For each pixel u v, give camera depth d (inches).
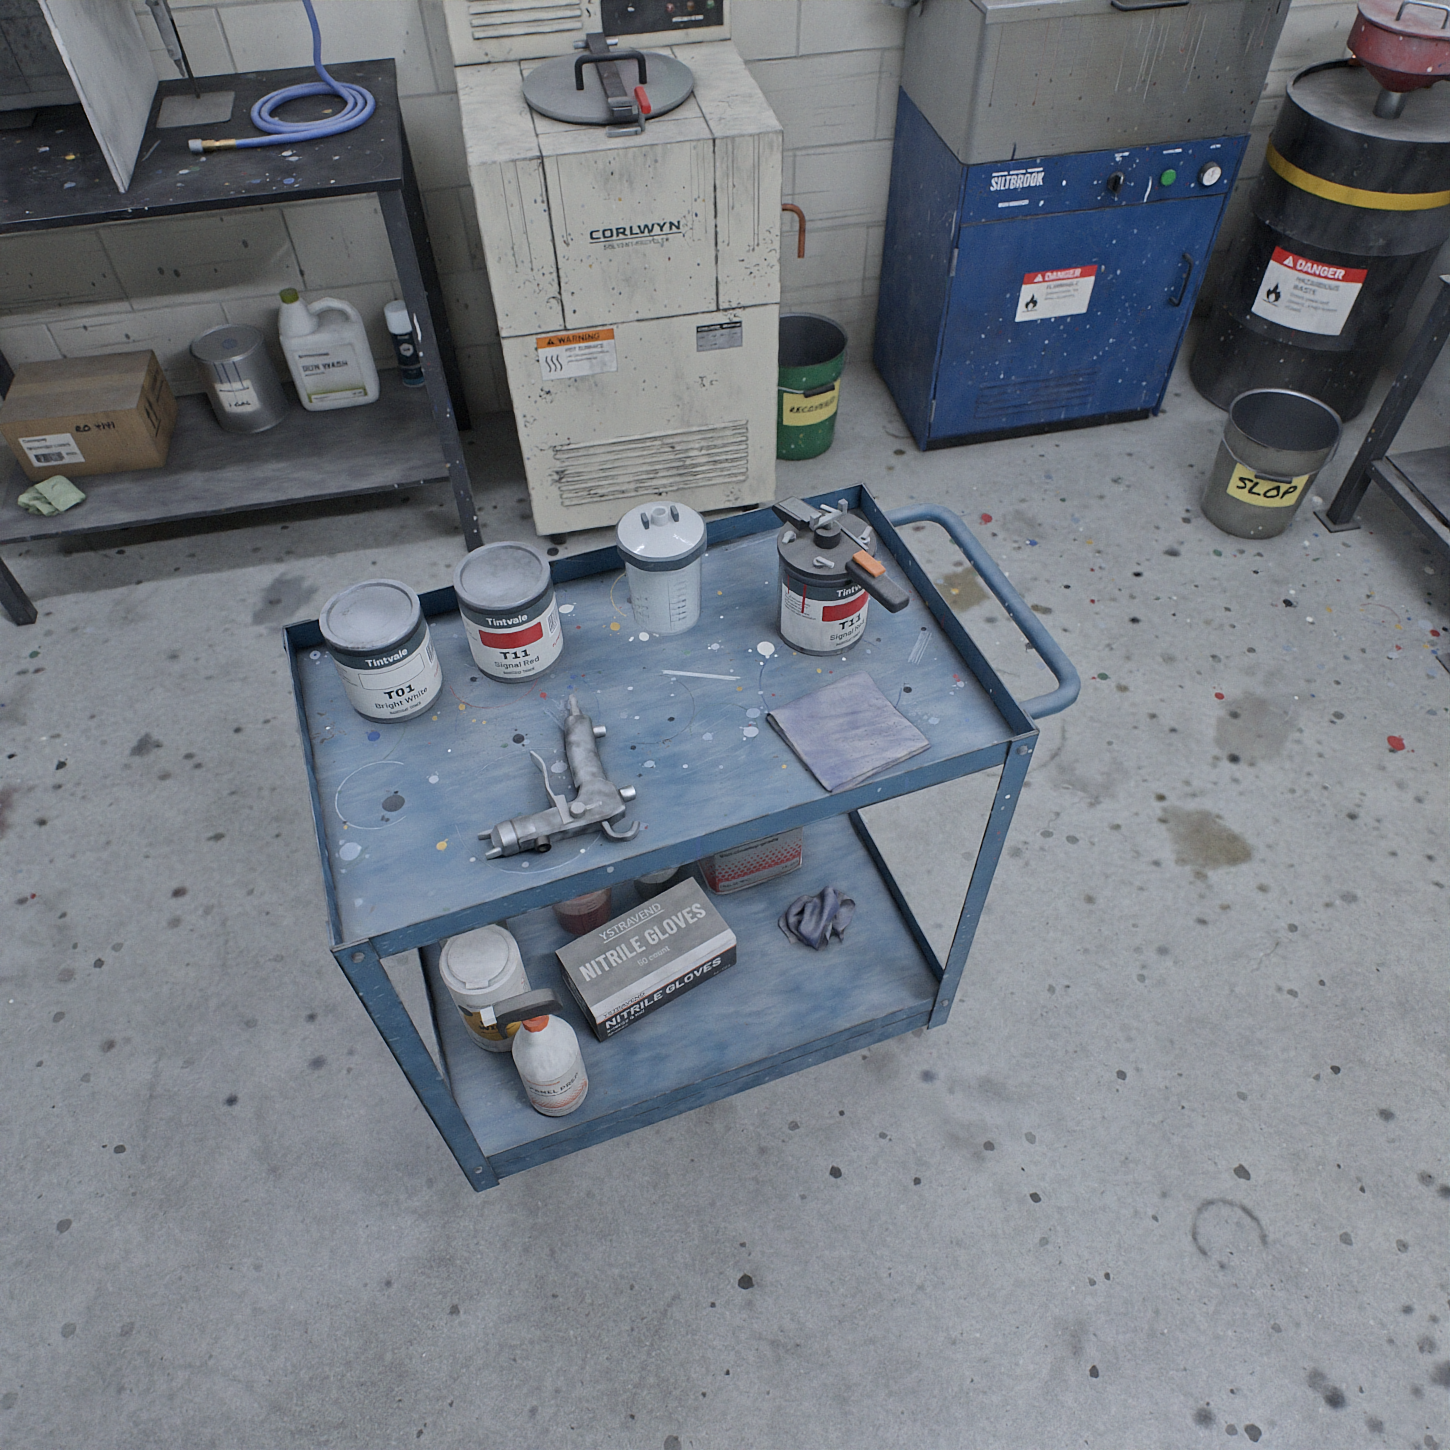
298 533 108.53
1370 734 90.51
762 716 50.53
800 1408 61.20
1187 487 110.75
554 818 45.85
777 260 88.10
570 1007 68.02
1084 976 77.35
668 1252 66.41
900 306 112.60
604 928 67.65
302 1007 76.83
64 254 99.59
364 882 45.29
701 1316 64.19
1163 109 91.74
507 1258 66.35
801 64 100.35
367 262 105.74
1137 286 104.24
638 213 82.97
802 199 109.88
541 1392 61.89
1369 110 99.15
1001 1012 75.76
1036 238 98.31
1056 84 88.35
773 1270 65.69
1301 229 102.80
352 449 102.97
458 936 62.12
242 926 80.95
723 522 57.08
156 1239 67.33
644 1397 61.65
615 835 45.76
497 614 48.59
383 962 78.92
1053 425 115.95
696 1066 65.51
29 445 97.96
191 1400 61.89
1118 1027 74.93
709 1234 67.02
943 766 47.14
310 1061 74.35
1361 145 95.58
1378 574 102.40
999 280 100.74
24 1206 68.67
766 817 45.29
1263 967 77.55
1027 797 87.09
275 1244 67.05
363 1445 60.42
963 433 113.99
